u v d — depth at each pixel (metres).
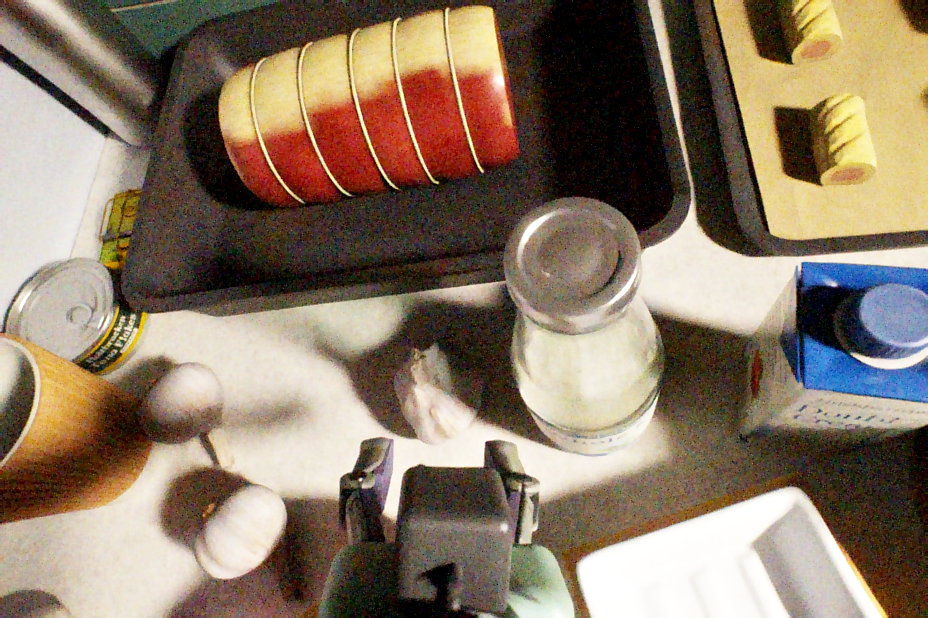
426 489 0.120
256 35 0.477
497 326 0.378
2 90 0.459
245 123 0.368
